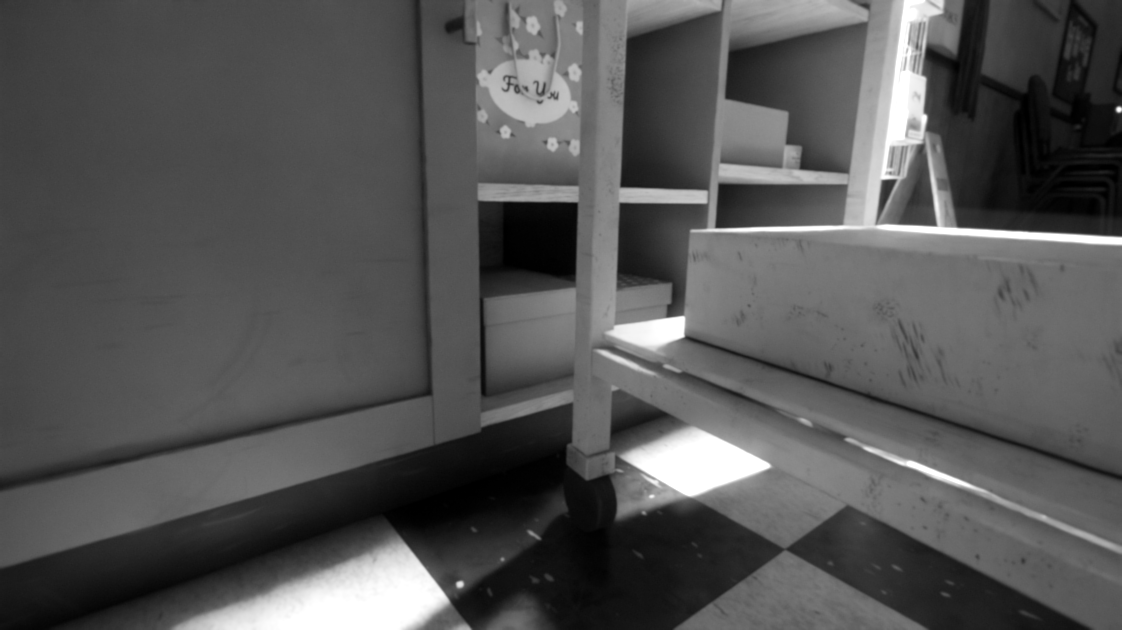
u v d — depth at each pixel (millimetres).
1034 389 287
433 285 523
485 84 594
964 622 459
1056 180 3037
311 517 549
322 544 543
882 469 300
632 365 475
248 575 498
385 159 482
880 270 349
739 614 463
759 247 428
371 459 515
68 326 370
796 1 896
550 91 642
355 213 474
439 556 529
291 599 470
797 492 658
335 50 442
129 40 364
